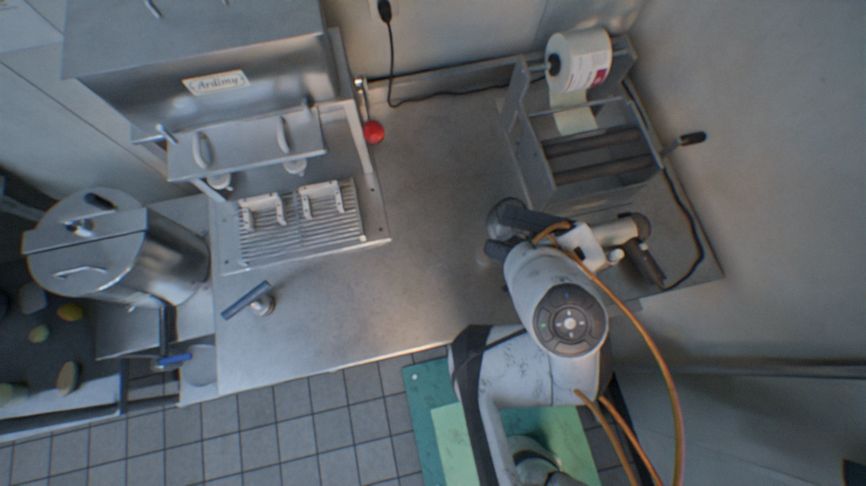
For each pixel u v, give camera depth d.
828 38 0.628
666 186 0.977
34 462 1.591
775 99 0.730
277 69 0.598
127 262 0.897
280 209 0.883
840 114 0.633
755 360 0.898
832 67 0.631
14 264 1.442
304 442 1.607
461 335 0.457
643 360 1.360
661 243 0.930
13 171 1.072
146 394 1.670
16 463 1.590
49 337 1.358
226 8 0.562
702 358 1.068
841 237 0.670
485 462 0.359
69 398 1.295
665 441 1.328
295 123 0.673
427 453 1.580
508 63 1.026
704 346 1.051
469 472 0.853
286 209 0.916
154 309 1.167
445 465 0.858
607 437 1.605
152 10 0.546
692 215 0.952
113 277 0.886
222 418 1.638
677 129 0.983
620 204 0.950
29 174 1.098
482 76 1.049
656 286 0.897
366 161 0.924
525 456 0.744
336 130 1.021
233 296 0.897
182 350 1.461
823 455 0.785
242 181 0.976
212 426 1.628
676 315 1.137
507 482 0.343
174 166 0.648
